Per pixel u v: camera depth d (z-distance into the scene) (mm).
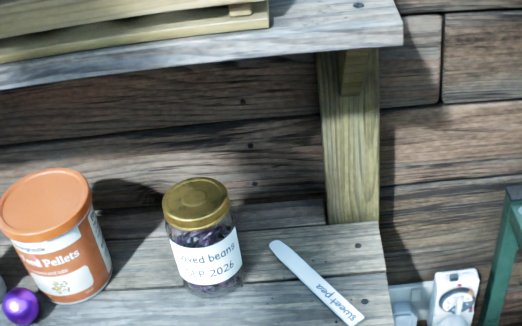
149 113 712
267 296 654
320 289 648
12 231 599
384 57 662
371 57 595
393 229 825
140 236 750
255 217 752
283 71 676
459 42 647
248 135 730
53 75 446
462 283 823
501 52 653
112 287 689
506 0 613
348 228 718
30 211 623
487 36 641
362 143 660
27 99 699
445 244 844
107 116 714
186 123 720
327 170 683
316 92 692
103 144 740
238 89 691
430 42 649
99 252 667
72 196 634
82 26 457
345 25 421
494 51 652
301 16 440
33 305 639
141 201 797
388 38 425
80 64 440
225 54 435
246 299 654
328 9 444
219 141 736
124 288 688
